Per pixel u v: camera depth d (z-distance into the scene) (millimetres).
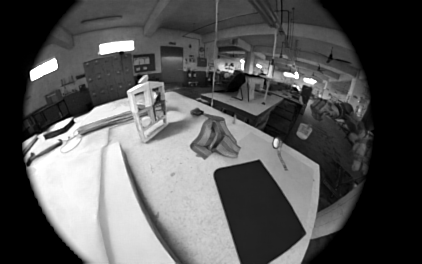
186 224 138
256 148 316
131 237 82
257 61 9650
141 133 305
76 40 1337
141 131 303
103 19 1264
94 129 358
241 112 630
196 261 81
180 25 3048
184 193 194
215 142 311
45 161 126
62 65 1376
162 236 114
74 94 2147
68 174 122
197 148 316
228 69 10272
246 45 4663
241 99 820
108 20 1422
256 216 139
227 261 78
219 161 274
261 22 2032
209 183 217
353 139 61
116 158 211
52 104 1421
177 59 4291
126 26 2249
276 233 100
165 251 75
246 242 101
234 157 285
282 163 251
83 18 810
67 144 240
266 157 279
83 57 1842
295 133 1721
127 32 2416
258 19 1911
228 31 3172
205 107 623
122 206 121
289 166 237
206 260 82
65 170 124
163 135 370
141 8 1485
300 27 1268
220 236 118
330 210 156
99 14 1023
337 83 3663
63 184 98
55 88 1475
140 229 96
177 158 280
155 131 371
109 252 50
